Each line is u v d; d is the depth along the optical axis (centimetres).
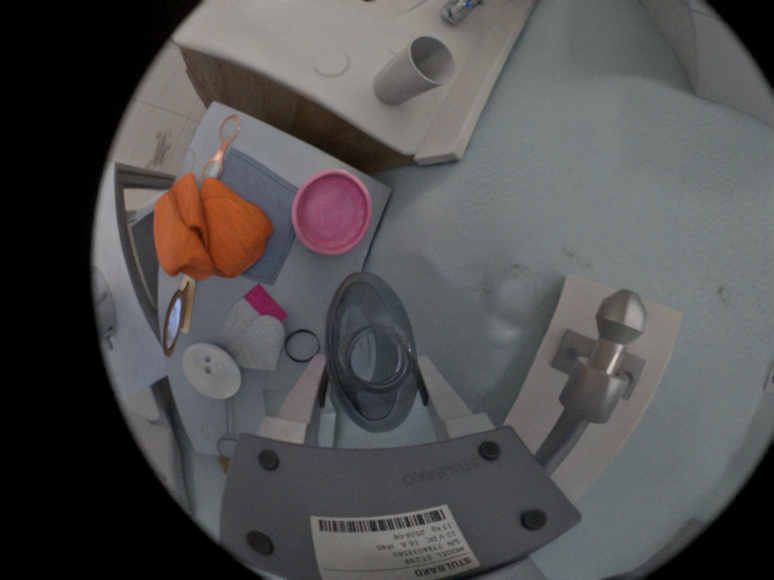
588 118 17.0
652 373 8.5
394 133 27.3
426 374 10.1
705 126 7.9
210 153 13.3
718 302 7.3
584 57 18.0
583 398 5.8
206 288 16.8
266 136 18.8
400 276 29.7
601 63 16.2
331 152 39.0
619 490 7.2
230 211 16.1
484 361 18.7
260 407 23.9
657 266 11.4
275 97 18.7
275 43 10.4
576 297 13.2
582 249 15.6
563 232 17.0
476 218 23.6
